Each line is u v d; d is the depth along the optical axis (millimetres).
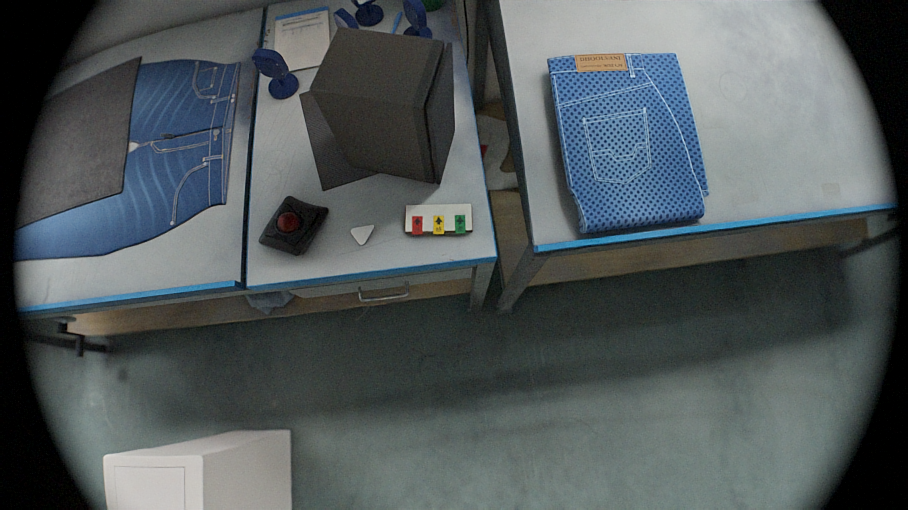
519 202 1462
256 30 973
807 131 812
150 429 1421
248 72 931
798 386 1433
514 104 812
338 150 849
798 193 805
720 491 1333
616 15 814
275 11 984
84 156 871
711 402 1430
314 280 778
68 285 777
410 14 865
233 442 1125
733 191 802
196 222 815
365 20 950
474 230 794
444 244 786
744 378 1452
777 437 1380
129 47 981
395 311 1551
